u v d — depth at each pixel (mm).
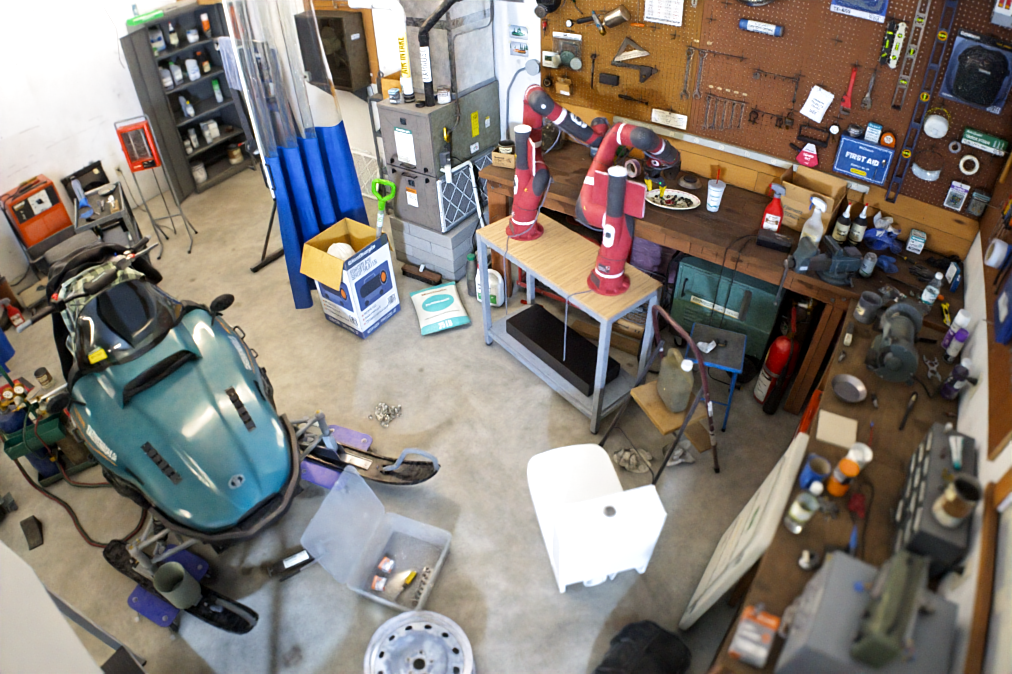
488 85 3856
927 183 2692
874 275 2696
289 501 2183
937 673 1116
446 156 3699
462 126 3794
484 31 3624
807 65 2741
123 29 4641
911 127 2591
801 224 2968
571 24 3311
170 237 4964
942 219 2740
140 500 2369
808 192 2818
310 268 3578
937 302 2525
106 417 2195
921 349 2324
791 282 2791
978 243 2591
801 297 3171
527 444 3161
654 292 2802
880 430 2004
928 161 2628
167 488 2070
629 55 3267
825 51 2644
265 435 2302
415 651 2177
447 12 3278
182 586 2224
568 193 3334
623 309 2681
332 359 3697
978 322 2194
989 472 1515
